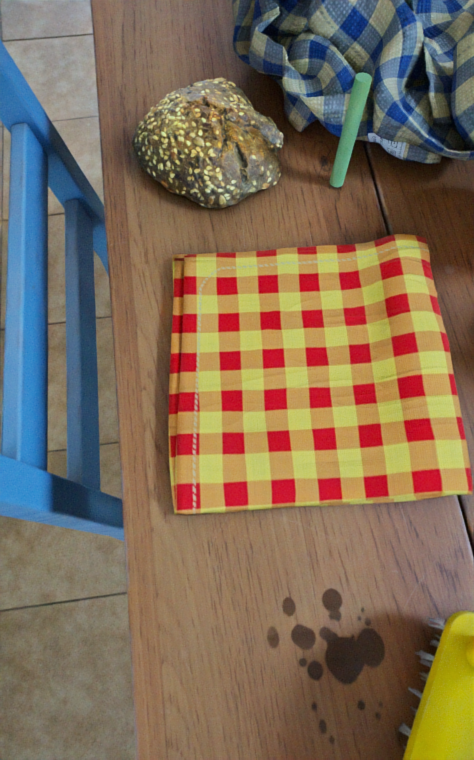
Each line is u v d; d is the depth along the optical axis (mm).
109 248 430
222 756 313
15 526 1111
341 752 313
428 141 408
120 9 519
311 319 397
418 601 339
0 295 1296
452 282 416
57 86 1515
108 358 1236
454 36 462
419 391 362
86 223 642
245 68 493
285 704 321
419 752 279
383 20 418
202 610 339
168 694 323
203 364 384
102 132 469
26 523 1113
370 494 354
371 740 315
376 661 328
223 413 372
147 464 370
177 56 499
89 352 584
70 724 991
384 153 459
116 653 1030
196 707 321
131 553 351
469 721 284
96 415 574
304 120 451
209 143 415
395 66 409
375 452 359
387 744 314
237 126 423
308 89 442
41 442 447
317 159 457
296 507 360
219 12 517
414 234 431
